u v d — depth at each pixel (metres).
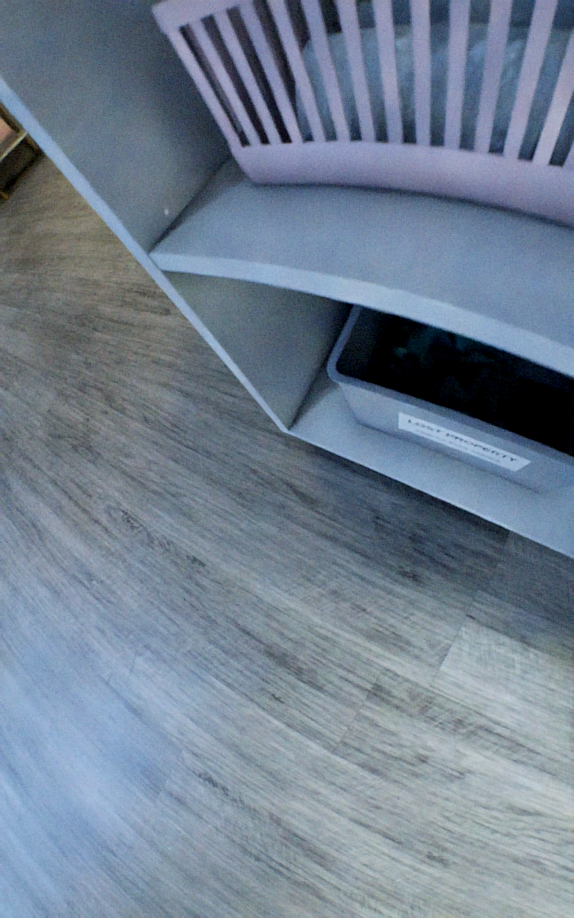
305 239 0.171
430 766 0.443
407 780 0.445
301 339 0.475
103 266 1.048
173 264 0.211
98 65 0.114
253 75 0.117
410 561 0.550
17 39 0.081
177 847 0.491
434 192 0.152
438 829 0.402
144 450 0.757
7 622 0.757
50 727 0.639
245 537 0.638
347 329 0.390
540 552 0.491
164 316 0.863
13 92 0.093
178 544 0.671
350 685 0.518
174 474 0.717
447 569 0.529
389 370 0.498
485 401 0.458
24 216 1.602
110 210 0.170
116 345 0.890
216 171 0.221
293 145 0.154
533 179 0.117
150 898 0.462
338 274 0.158
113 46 0.113
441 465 0.483
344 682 0.522
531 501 0.433
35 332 1.070
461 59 0.082
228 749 0.534
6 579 0.795
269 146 0.159
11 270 1.363
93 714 0.620
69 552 0.748
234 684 0.568
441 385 0.464
